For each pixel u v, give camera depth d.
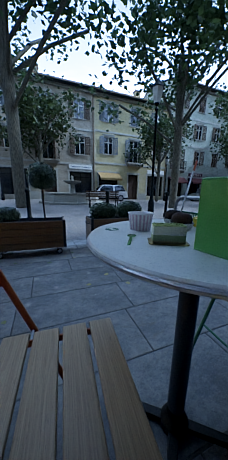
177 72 9.315
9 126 7.989
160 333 1.124
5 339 0.472
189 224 0.532
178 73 9.064
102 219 2.584
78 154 18.573
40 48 6.850
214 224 0.328
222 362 0.938
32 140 14.214
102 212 2.612
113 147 19.817
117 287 1.655
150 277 0.263
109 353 0.436
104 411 0.718
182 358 0.570
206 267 0.283
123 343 1.043
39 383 0.366
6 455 0.594
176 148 9.793
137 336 1.096
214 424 0.685
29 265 2.096
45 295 1.508
